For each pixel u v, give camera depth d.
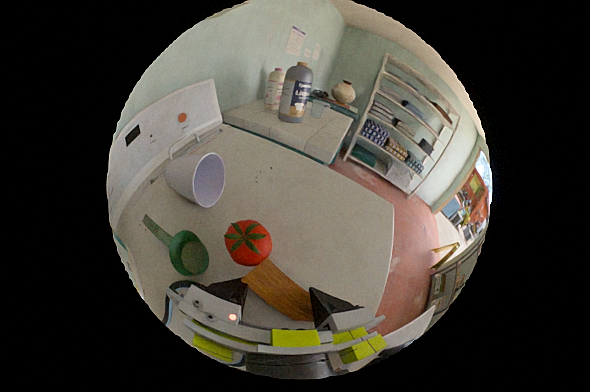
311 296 0.116
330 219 0.210
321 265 0.158
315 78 1.192
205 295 0.051
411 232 1.335
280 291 0.112
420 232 1.358
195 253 0.123
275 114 0.554
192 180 0.122
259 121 0.476
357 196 0.257
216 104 0.306
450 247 0.744
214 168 0.192
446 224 1.649
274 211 0.201
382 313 0.611
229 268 0.129
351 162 2.050
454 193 1.186
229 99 0.521
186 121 0.235
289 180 0.248
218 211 0.177
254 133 0.535
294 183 0.246
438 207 1.601
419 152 1.543
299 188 0.240
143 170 0.142
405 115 1.348
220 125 0.350
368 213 0.233
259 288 0.104
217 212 0.175
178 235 0.111
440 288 0.441
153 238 0.100
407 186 1.695
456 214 1.549
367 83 1.358
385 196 1.698
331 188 0.256
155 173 0.177
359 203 0.246
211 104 0.289
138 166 0.123
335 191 0.253
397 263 1.014
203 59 0.218
